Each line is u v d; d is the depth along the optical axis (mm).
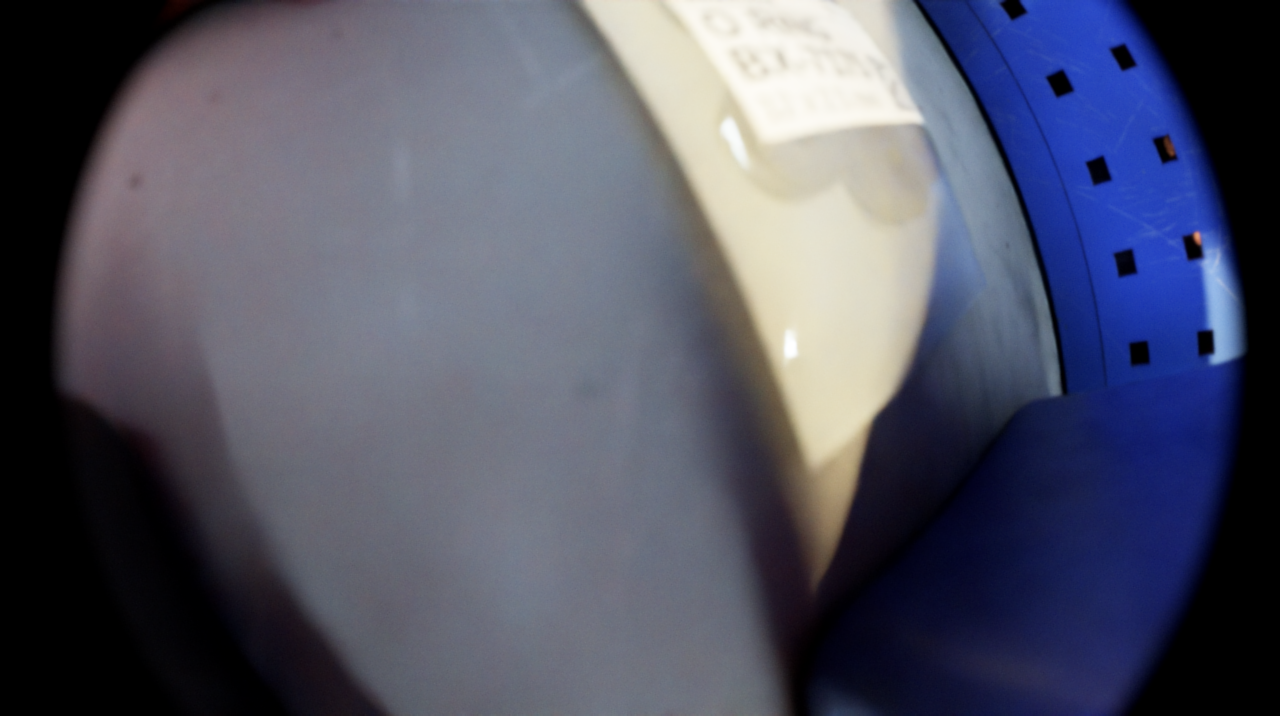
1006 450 77
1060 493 50
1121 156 76
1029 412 88
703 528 52
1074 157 96
